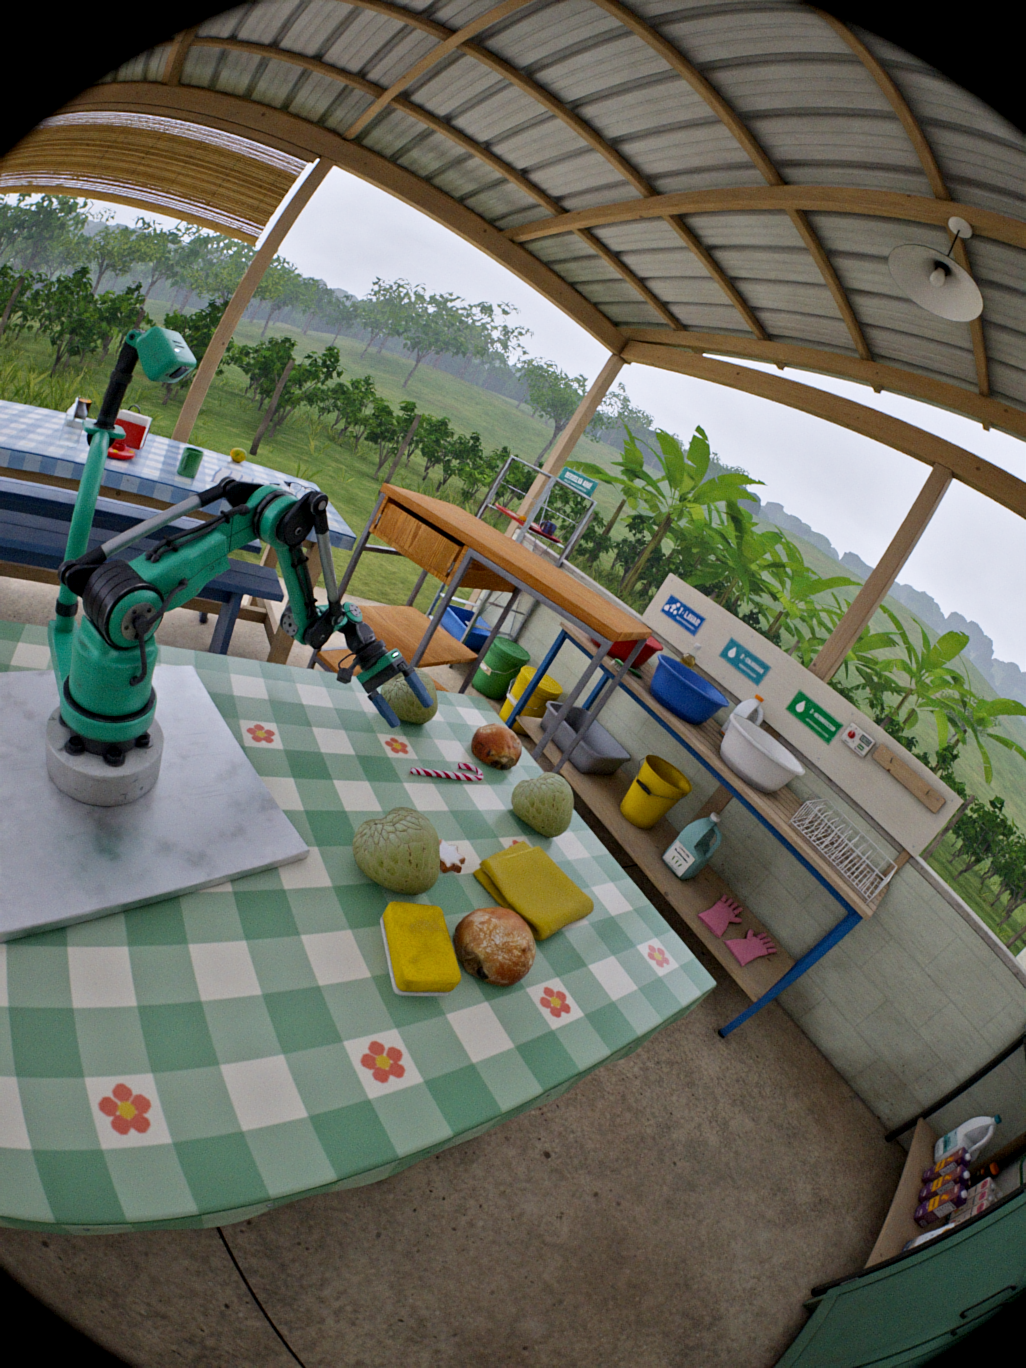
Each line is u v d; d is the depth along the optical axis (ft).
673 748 8.518
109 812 1.450
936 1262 1.546
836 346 6.827
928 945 5.250
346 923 1.752
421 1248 2.283
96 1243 1.156
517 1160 3.223
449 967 1.694
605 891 2.742
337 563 13.124
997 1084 3.949
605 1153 3.562
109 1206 0.564
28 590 5.263
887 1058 5.240
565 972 2.088
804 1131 4.502
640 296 8.630
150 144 3.109
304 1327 1.405
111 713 1.378
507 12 1.696
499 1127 3.438
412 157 5.724
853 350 6.610
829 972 6.163
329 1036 1.347
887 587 6.304
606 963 2.255
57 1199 0.479
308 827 2.042
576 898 2.447
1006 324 3.458
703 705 6.725
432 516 5.663
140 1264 1.228
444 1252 2.314
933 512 5.830
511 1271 2.326
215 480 5.322
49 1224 0.406
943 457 5.539
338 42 2.408
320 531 1.779
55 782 1.363
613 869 2.967
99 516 5.353
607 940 2.400
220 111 3.260
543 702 9.624
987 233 2.133
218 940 1.403
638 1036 1.946
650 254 6.903
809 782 6.843
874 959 5.747
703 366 8.593
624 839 7.038
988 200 1.878
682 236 5.761
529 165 5.392
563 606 5.175
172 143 3.337
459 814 2.677
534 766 3.552
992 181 1.564
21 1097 0.629
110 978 1.073
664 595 8.816
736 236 5.305
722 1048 5.328
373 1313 1.698
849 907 4.766
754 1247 2.934
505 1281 2.236
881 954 5.692
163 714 1.982
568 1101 3.932
